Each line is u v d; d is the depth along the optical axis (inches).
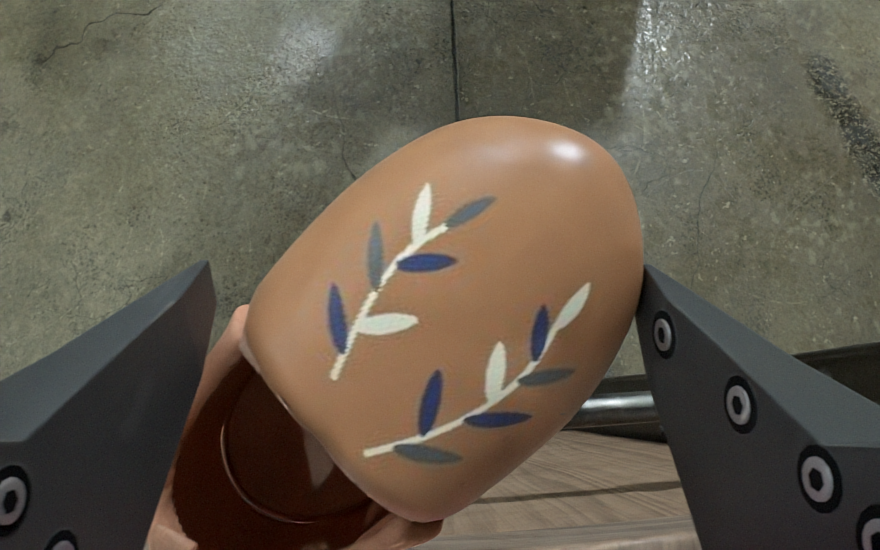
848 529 2.72
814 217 45.77
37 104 43.36
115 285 41.51
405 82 45.39
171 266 41.99
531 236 4.33
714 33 47.95
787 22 48.71
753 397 3.45
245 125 44.06
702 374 3.99
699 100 46.77
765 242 45.12
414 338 4.29
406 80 45.43
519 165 4.43
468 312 4.32
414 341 4.29
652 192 45.17
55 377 3.33
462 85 45.64
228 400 6.26
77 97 43.64
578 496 13.77
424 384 4.28
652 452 21.85
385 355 4.27
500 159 4.47
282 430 6.35
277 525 6.31
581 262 4.39
